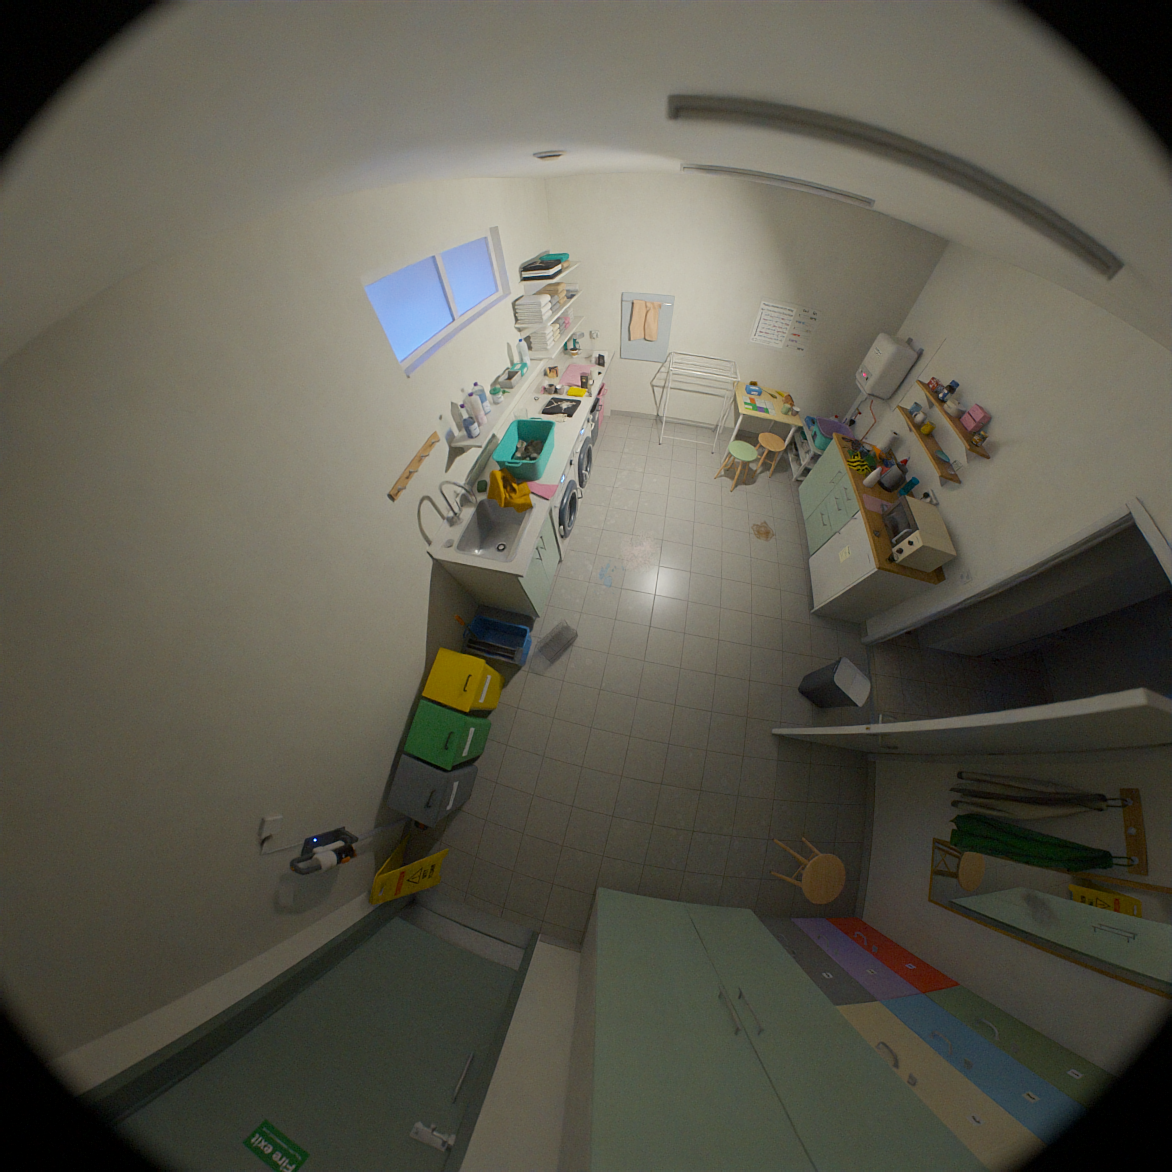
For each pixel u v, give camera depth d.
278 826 0.808
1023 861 0.516
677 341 2.723
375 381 1.061
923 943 0.763
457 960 1.147
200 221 0.227
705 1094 0.314
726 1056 0.430
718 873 1.583
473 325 1.554
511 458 2.143
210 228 0.280
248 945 0.556
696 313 2.407
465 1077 0.499
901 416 1.910
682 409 3.464
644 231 1.852
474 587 2.143
